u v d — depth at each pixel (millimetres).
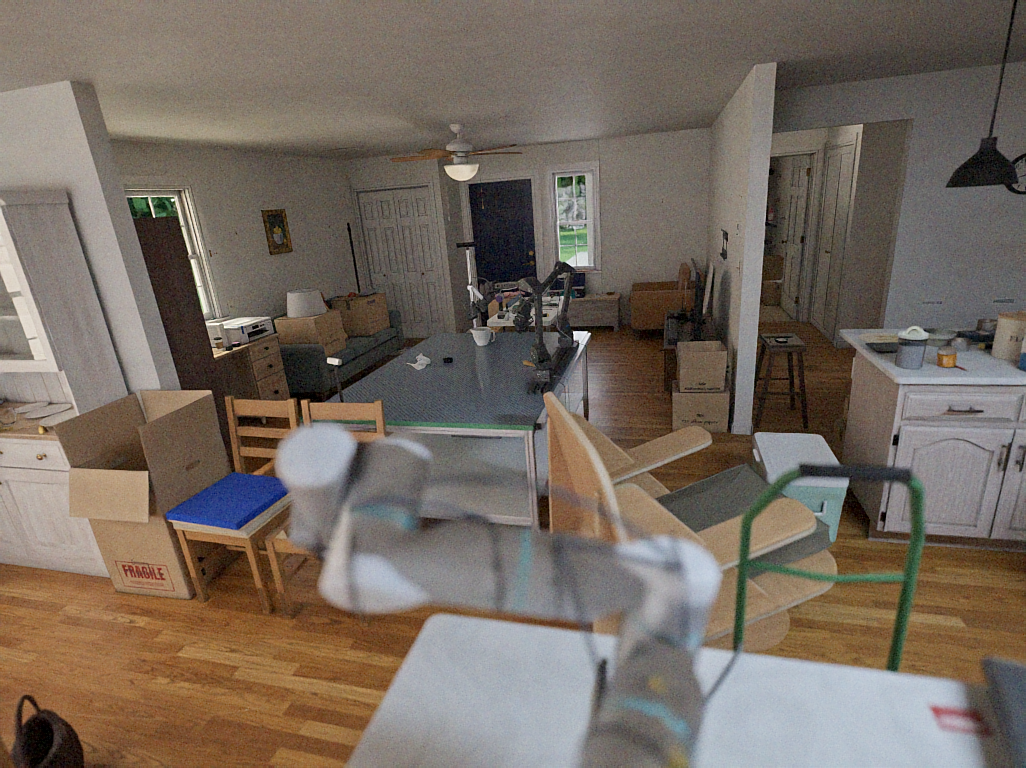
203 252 5032
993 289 4405
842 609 2369
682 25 2401
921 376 2410
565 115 4789
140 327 2886
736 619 1381
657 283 7263
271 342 5063
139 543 2689
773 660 1042
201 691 2206
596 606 673
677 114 5292
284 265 6102
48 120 2608
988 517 2525
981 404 2378
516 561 669
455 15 2051
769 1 2170
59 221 2666
